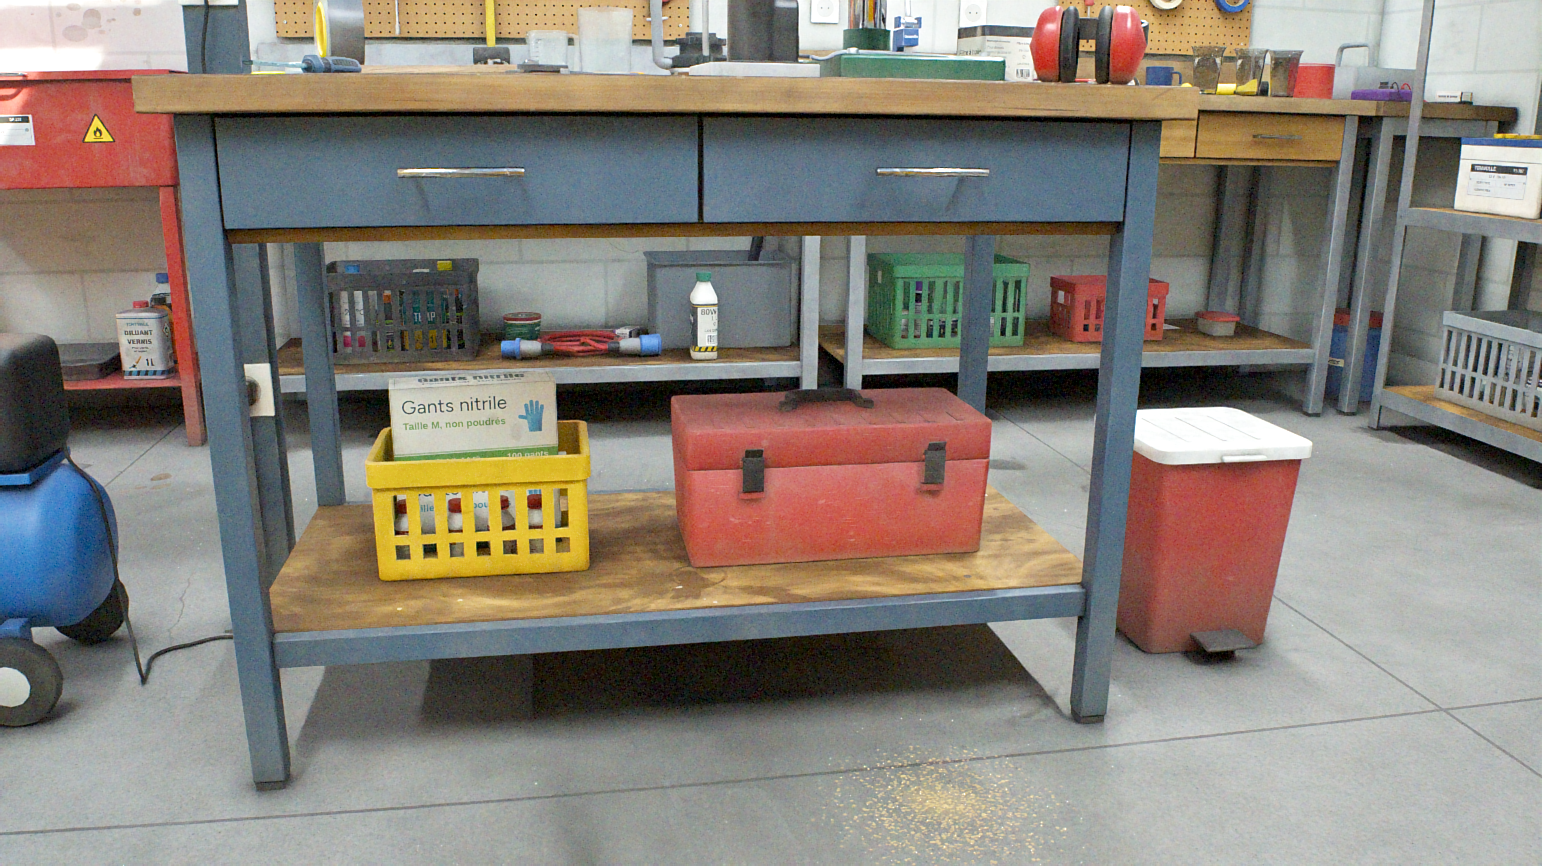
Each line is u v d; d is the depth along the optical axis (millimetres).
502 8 3239
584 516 1609
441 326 3000
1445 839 1346
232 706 1642
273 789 1439
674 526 1813
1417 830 1366
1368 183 3227
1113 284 1474
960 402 1766
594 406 3404
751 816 1402
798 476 1627
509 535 1595
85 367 2929
